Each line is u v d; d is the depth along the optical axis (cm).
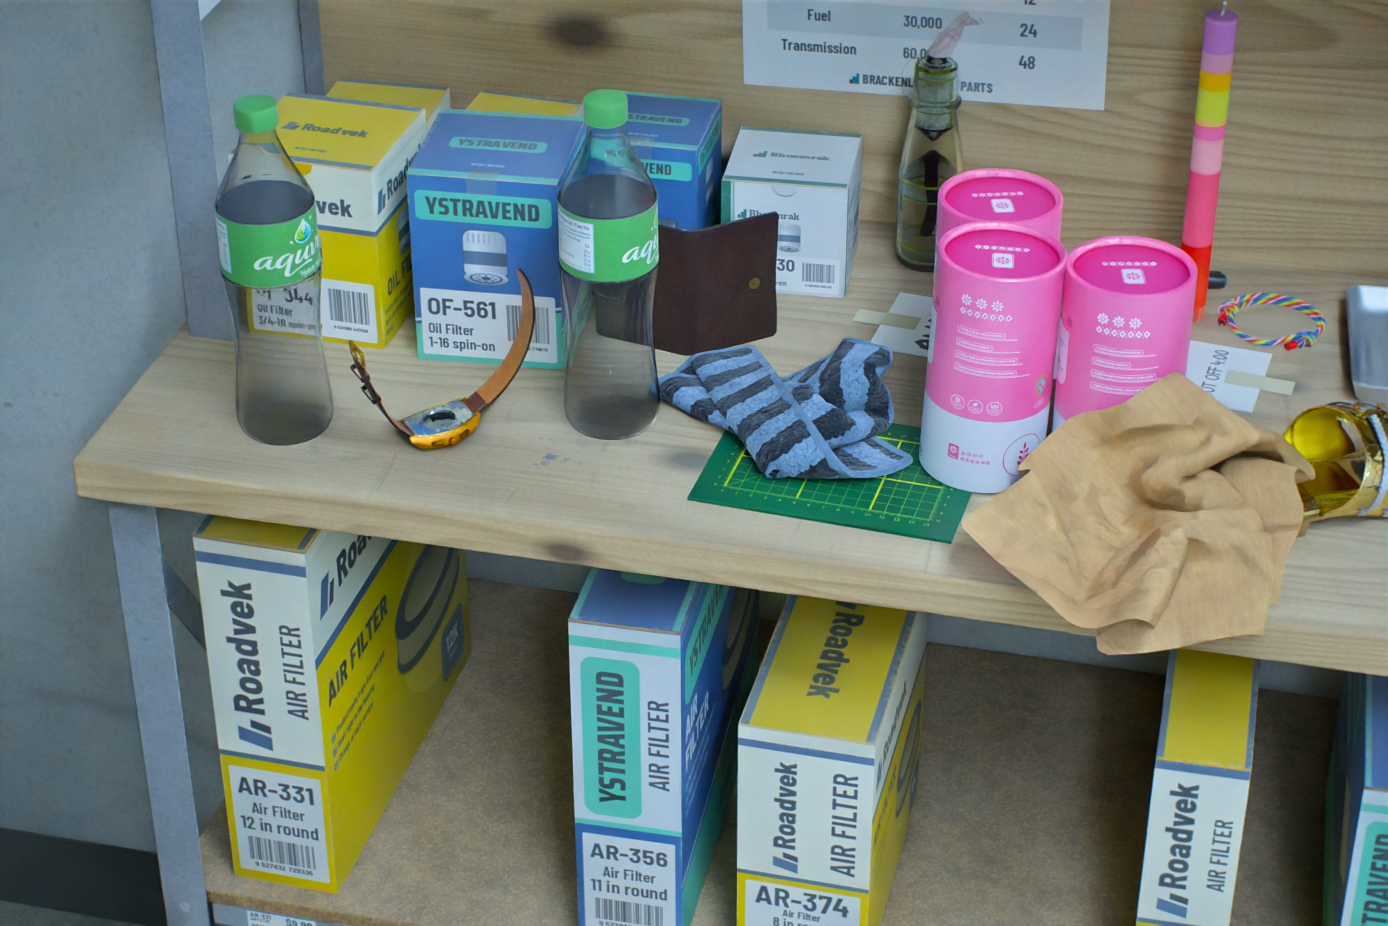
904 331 198.4
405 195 196.8
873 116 208.7
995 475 179.1
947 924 203.6
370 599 204.9
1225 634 166.1
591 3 209.5
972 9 201.9
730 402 185.8
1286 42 197.5
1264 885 207.0
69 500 250.1
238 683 197.9
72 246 234.7
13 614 259.4
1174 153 204.2
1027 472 173.4
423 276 192.2
